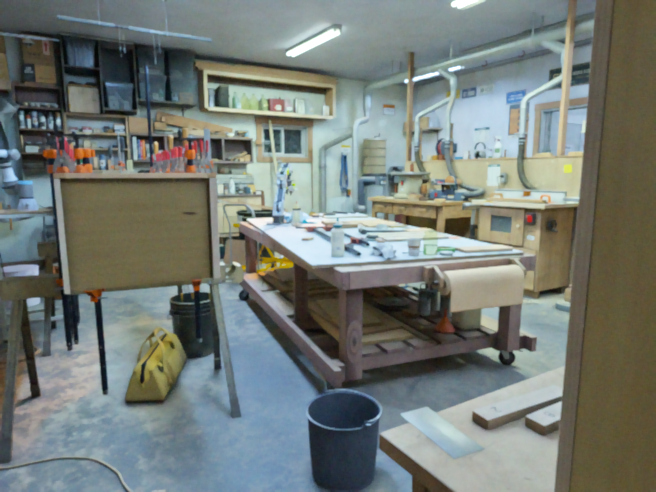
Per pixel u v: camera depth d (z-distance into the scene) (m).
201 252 2.029
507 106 6.920
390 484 1.736
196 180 1.975
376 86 7.115
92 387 2.535
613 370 0.487
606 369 0.494
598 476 0.511
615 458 0.493
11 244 5.714
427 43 5.839
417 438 0.774
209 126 6.698
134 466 1.846
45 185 5.816
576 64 5.980
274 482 1.749
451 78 5.812
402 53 6.317
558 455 0.551
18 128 5.392
